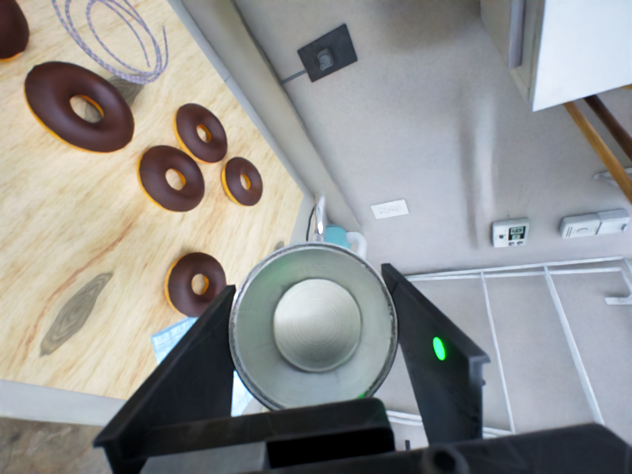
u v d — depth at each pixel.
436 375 0.076
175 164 0.399
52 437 0.894
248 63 0.556
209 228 0.477
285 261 0.127
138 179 0.362
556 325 0.873
